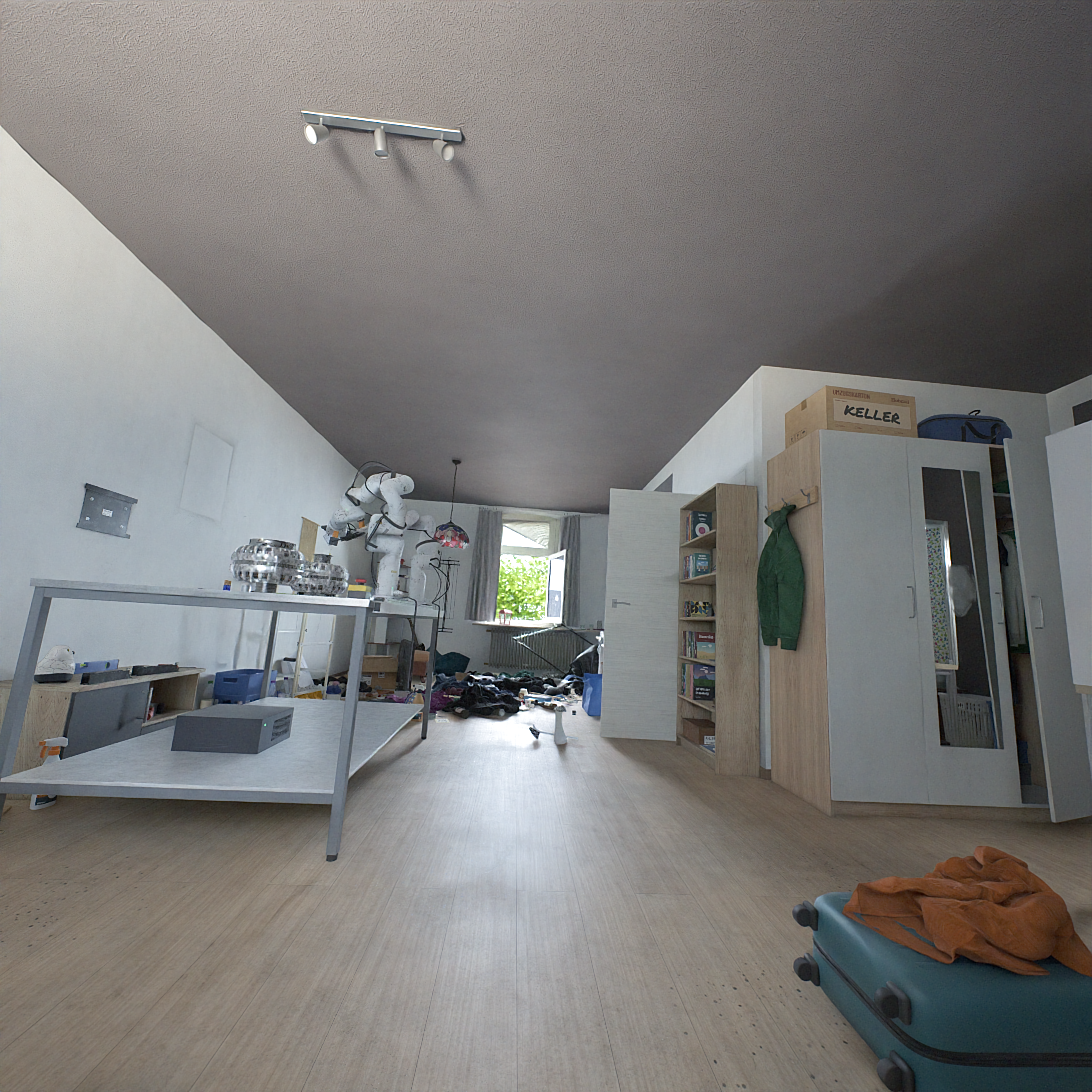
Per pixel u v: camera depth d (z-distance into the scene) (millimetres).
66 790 1618
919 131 1776
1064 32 1469
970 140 1797
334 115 1828
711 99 1713
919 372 3336
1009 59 1544
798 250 2354
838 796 2352
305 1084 870
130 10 1557
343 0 1498
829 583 2523
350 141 1946
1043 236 2190
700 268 2508
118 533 2673
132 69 1731
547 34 1553
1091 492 1805
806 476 2763
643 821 2161
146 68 1724
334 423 4880
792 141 1840
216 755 1990
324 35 1593
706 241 2333
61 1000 1018
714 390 3754
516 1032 1008
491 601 7650
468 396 4109
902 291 2583
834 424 2759
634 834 2018
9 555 2123
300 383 4060
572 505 7615
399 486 2238
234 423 3673
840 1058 993
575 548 7768
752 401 3462
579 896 1530
